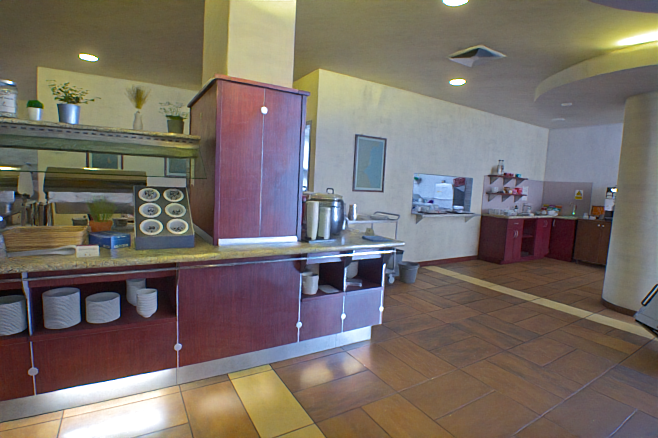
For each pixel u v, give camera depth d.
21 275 1.499
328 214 2.430
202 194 2.402
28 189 2.235
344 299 2.599
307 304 2.431
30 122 1.746
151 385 2.010
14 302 1.594
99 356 1.780
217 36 2.296
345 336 2.746
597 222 6.100
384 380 2.278
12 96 1.721
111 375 1.819
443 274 5.214
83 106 4.880
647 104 3.529
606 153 6.432
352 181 4.759
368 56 3.801
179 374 2.091
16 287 1.562
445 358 2.612
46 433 1.601
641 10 2.093
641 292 3.594
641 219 3.591
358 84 4.634
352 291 2.595
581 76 3.320
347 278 2.840
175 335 1.978
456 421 1.887
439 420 1.892
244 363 2.312
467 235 6.237
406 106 5.126
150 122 5.371
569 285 4.872
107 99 5.029
